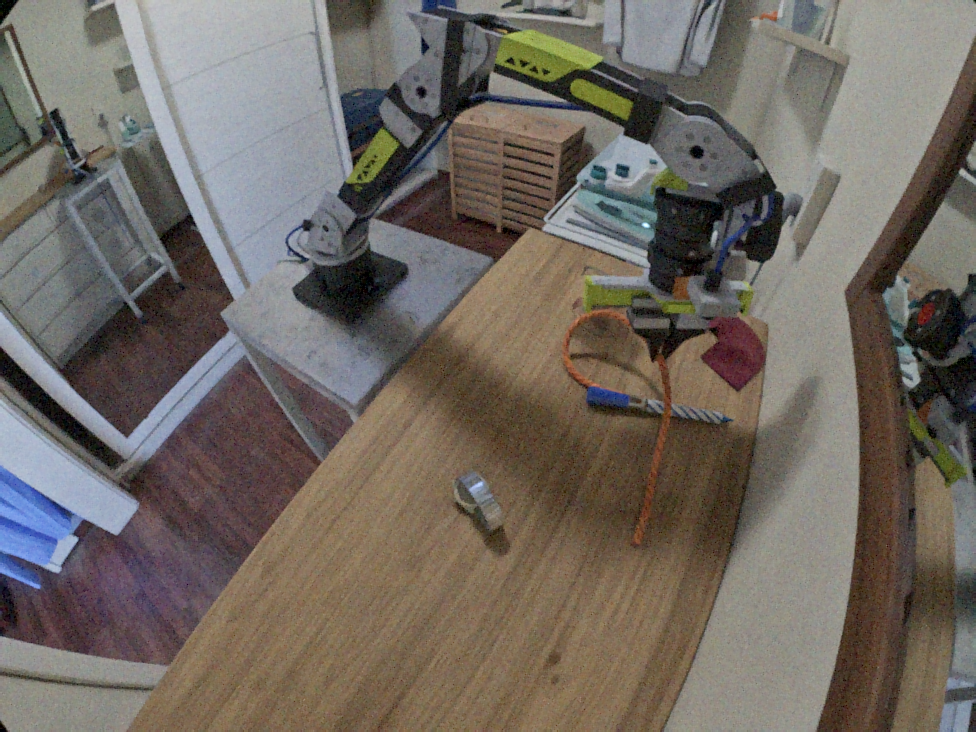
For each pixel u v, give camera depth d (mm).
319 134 1544
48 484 825
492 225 2290
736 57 1285
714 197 309
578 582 369
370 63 2159
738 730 185
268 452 1412
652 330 414
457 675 314
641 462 448
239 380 1612
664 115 266
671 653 320
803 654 177
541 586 367
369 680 306
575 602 357
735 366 530
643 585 364
